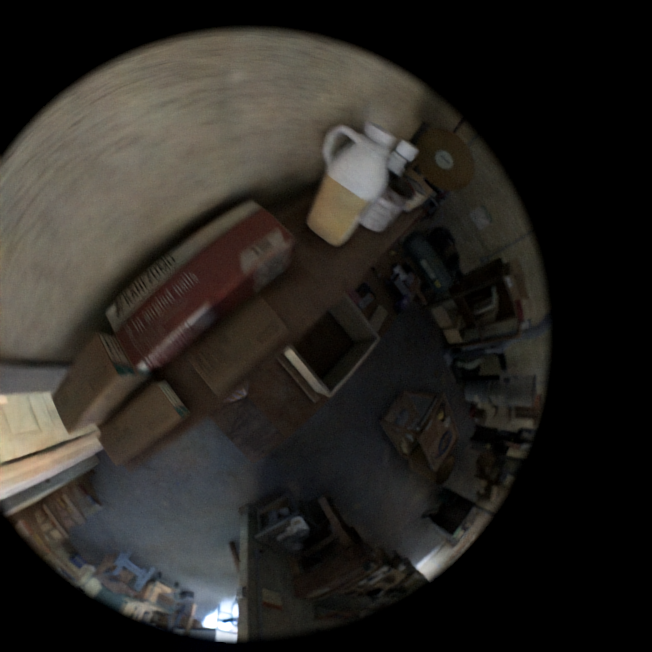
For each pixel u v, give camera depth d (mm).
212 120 125
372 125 110
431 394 1285
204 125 127
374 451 1768
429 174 420
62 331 213
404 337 2011
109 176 114
